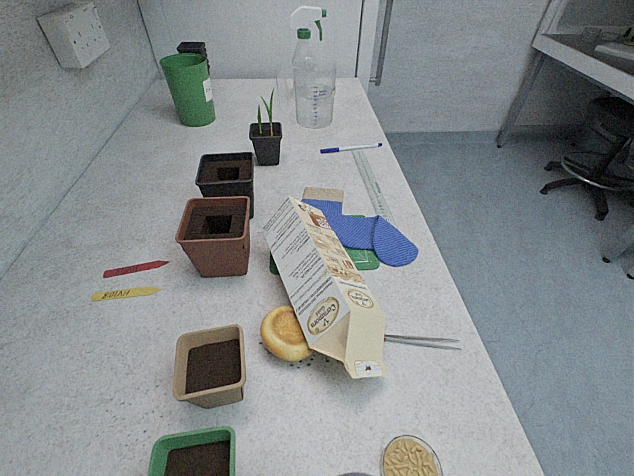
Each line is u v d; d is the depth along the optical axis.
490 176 2.295
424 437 0.348
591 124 2.533
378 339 0.378
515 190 2.181
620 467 1.079
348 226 0.572
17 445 0.336
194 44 0.931
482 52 2.158
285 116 0.900
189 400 0.319
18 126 0.533
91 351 0.409
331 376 0.393
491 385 0.389
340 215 0.589
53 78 0.616
